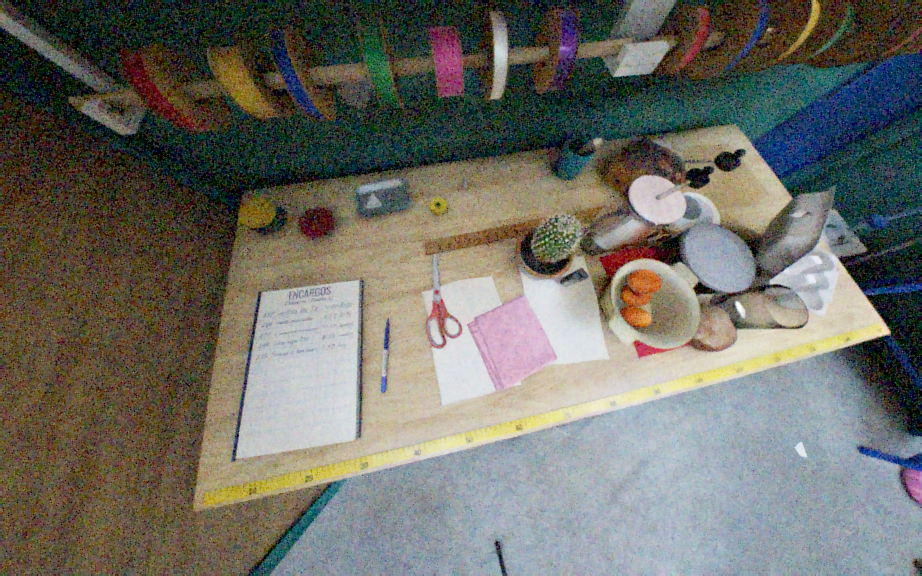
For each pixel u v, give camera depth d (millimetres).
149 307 366
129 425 319
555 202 539
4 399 231
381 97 232
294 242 485
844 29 265
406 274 469
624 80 472
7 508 220
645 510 965
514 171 566
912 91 779
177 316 401
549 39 238
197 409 405
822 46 275
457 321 428
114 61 289
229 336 417
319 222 460
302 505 585
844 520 966
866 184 1141
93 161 329
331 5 287
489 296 458
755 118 674
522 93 455
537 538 925
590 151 487
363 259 477
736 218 539
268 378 382
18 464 231
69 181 303
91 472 278
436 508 948
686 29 249
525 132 554
